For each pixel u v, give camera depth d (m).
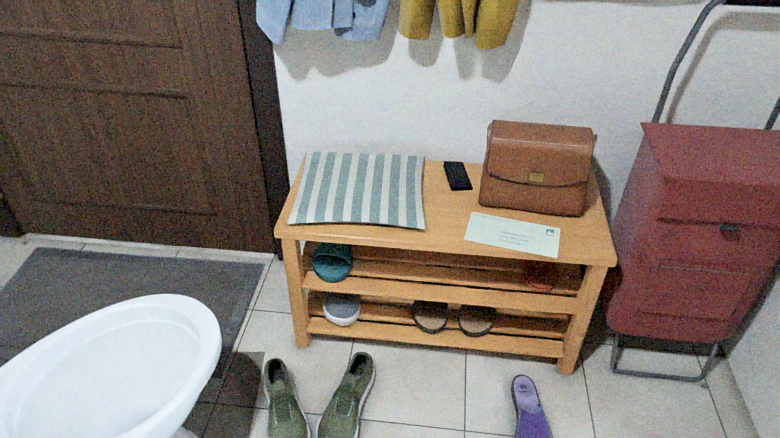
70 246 2.047
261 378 1.634
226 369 1.656
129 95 1.674
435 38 1.464
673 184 1.257
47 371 1.237
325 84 1.580
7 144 1.831
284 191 1.807
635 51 1.428
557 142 1.360
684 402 1.592
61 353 1.259
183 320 1.315
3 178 1.932
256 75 1.567
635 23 1.387
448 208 1.495
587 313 1.493
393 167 1.551
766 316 1.527
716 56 1.415
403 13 1.347
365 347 1.720
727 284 1.415
